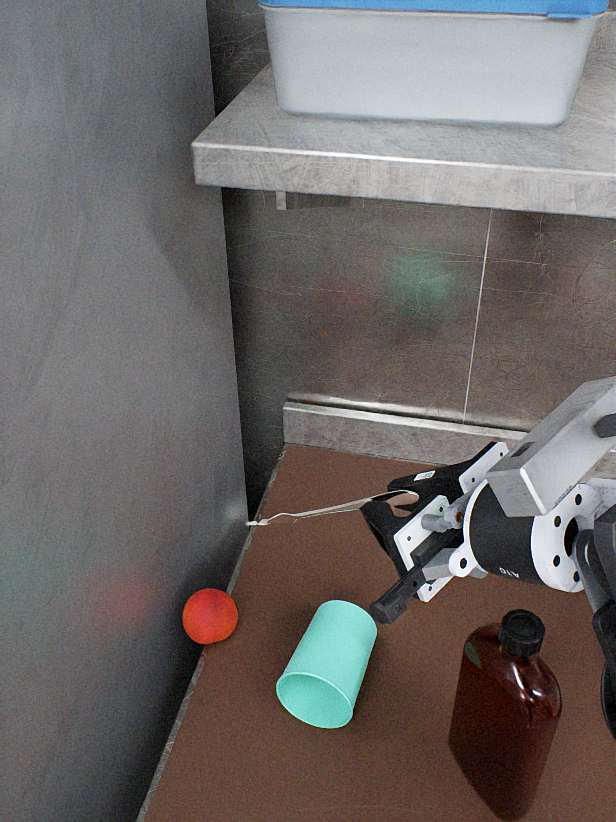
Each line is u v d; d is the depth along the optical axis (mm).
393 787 725
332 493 1024
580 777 730
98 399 637
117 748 773
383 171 555
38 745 612
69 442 598
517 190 543
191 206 782
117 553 713
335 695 794
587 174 527
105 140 593
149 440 753
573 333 931
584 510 425
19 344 515
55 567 602
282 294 986
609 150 553
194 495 906
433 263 917
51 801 646
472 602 887
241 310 1014
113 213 621
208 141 575
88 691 690
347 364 1028
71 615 639
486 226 877
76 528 628
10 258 493
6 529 528
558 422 389
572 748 752
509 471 365
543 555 406
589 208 539
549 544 407
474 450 1040
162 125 690
